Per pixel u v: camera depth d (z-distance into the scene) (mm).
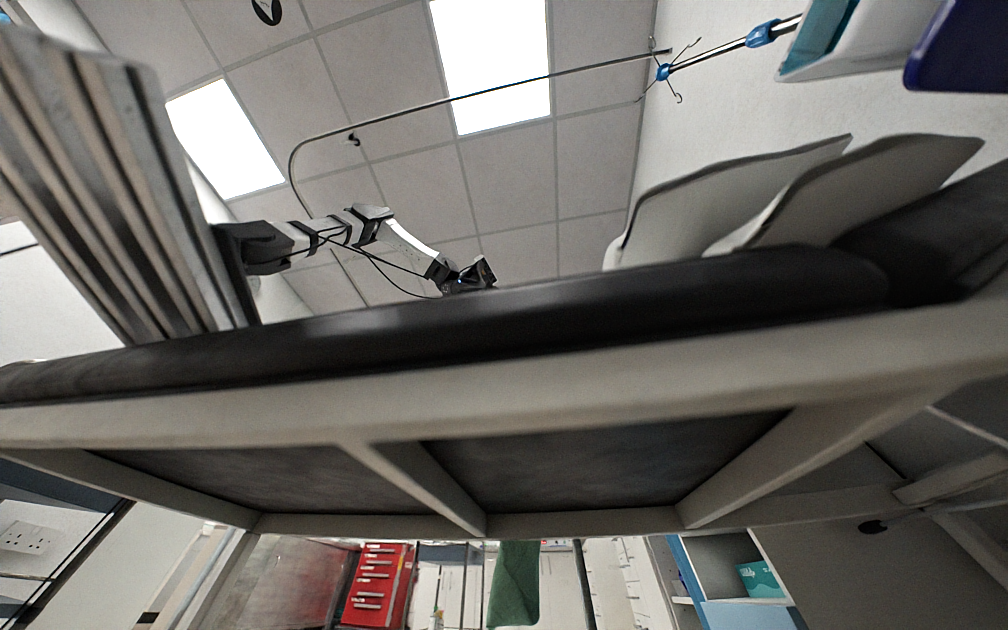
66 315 933
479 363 179
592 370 152
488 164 1469
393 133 1369
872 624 332
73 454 324
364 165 1474
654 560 1058
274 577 2071
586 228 1717
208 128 1335
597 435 252
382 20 1076
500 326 182
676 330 169
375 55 1155
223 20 1054
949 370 110
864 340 129
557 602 2398
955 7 168
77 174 171
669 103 1080
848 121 503
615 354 158
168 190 193
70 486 517
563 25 1083
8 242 802
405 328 198
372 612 2561
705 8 800
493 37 1114
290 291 2065
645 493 400
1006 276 182
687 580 723
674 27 958
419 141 1395
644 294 174
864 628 332
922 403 139
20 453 279
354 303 2182
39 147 158
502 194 1580
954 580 338
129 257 221
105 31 1045
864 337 130
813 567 401
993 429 356
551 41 1119
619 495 407
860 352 124
